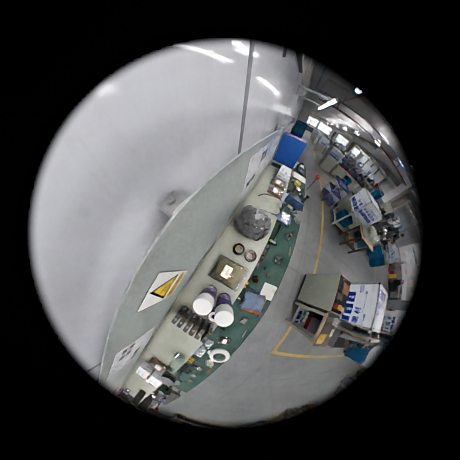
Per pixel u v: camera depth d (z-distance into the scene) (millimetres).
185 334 332
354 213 1196
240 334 633
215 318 228
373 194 1547
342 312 573
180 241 181
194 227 206
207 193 177
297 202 725
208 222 265
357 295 525
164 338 307
